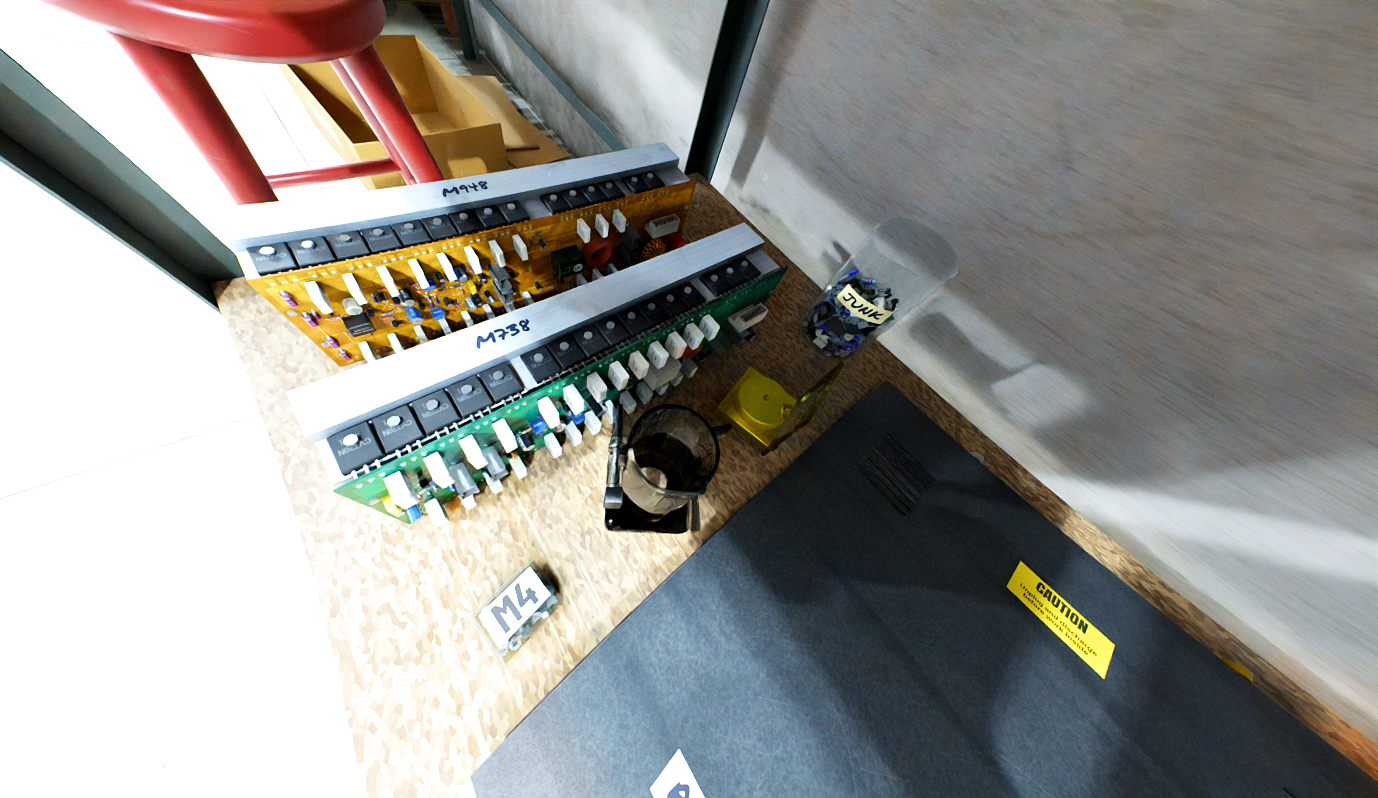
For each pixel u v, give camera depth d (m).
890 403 0.464
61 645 0.467
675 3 0.642
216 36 0.345
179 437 0.575
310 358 0.375
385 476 0.240
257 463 0.572
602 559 0.331
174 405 0.595
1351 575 0.386
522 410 0.282
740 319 0.398
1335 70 0.299
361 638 0.281
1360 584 0.385
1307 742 0.363
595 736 0.266
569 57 0.933
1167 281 0.372
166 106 0.383
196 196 0.787
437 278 0.356
